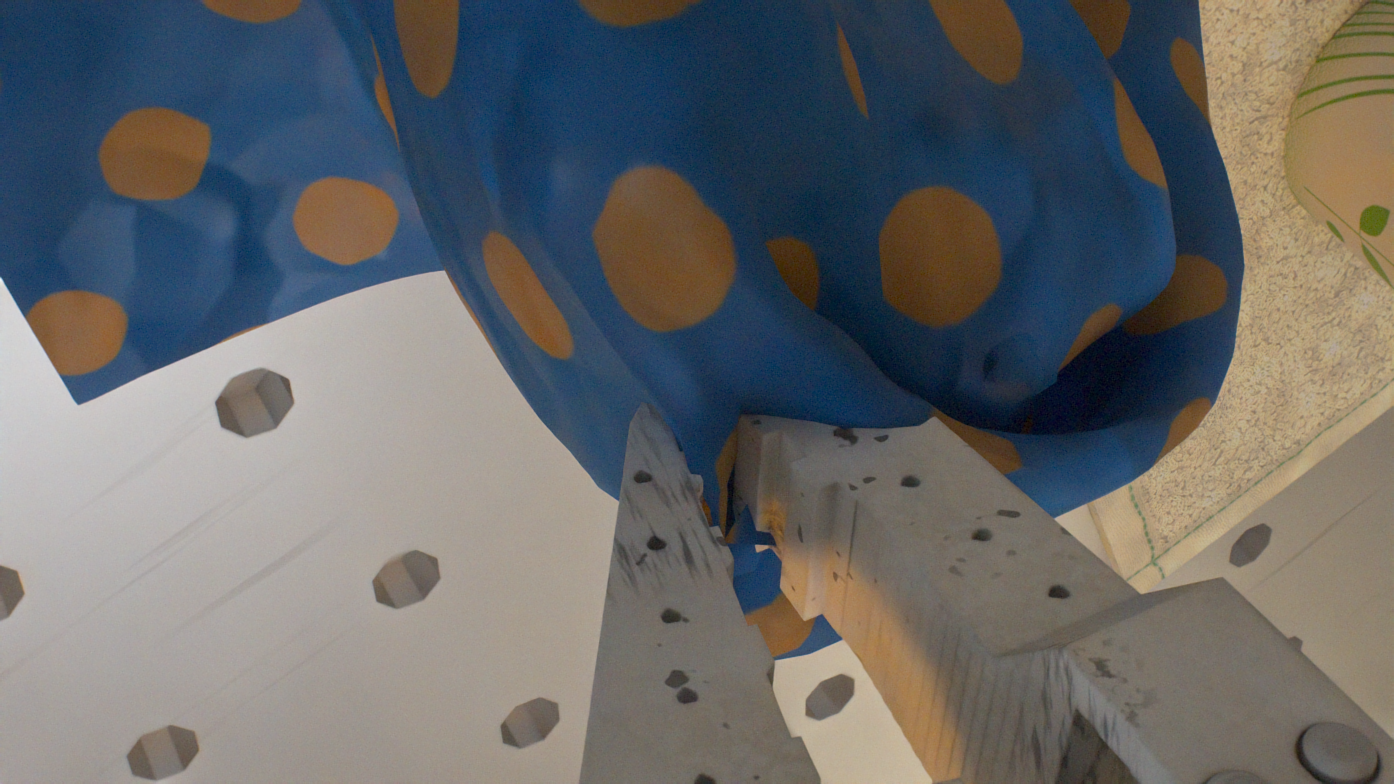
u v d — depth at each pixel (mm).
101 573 303
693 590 175
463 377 315
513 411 324
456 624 345
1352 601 485
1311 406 422
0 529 290
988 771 172
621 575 176
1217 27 344
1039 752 162
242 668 327
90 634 309
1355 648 499
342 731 346
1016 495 184
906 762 433
